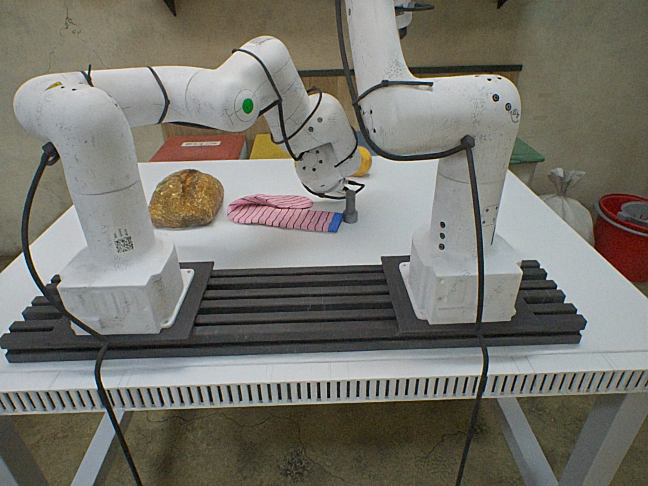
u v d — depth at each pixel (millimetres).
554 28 1764
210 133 1913
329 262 772
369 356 576
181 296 609
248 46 623
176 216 866
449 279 523
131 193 519
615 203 2061
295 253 800
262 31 1724
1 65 1745
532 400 1378
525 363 565
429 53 1792
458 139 470
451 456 1220
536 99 1906
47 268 772
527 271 666
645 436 1263
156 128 1898
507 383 562
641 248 1813
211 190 896
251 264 771
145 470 1201
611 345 585
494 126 468
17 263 788
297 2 1678
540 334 582
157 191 881
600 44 1803
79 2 1647
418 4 743
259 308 610
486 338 578
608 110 1945
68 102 454
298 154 805
